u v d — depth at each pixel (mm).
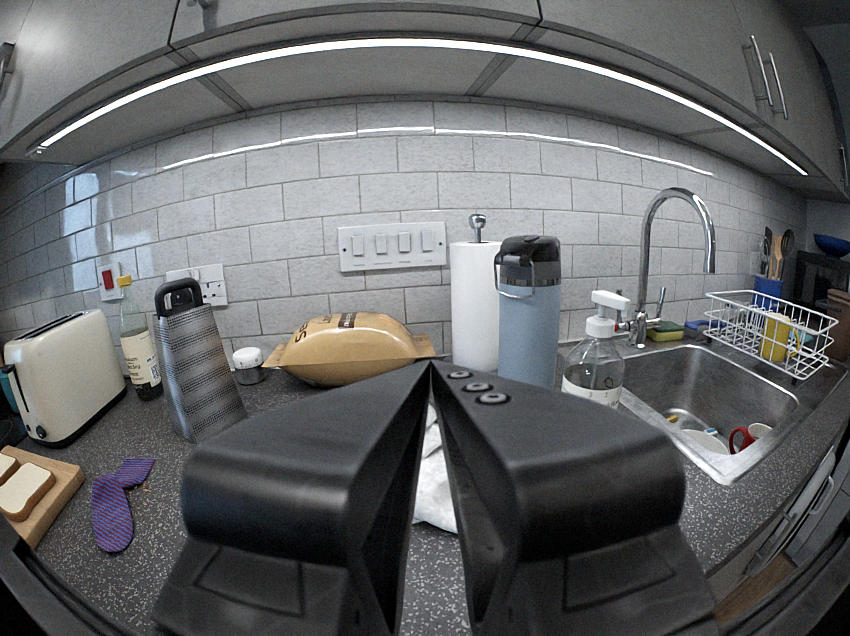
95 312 471
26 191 455
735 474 261
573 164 663
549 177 665
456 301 604
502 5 283
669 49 310
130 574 179
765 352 487
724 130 502
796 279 795
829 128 386
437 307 707
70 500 235
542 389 56
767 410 424
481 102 607
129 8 200
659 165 686
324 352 564
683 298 796
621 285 754
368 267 659
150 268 599
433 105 599
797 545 489
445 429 80
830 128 387
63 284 557
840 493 348
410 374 80
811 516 458
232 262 627
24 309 538
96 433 394
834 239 573
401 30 338
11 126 188
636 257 740
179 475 345
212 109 493
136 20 212
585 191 682
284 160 591
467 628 184
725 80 328
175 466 361
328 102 571
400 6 280
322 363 566
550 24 300
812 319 720
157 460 366
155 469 346
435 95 592
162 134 526
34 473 213
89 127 342
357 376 584
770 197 767
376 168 620
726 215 752
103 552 189
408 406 62
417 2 274
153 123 457
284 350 574
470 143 628
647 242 629
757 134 434
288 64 394
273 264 641
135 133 467
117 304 603
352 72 462
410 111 597
